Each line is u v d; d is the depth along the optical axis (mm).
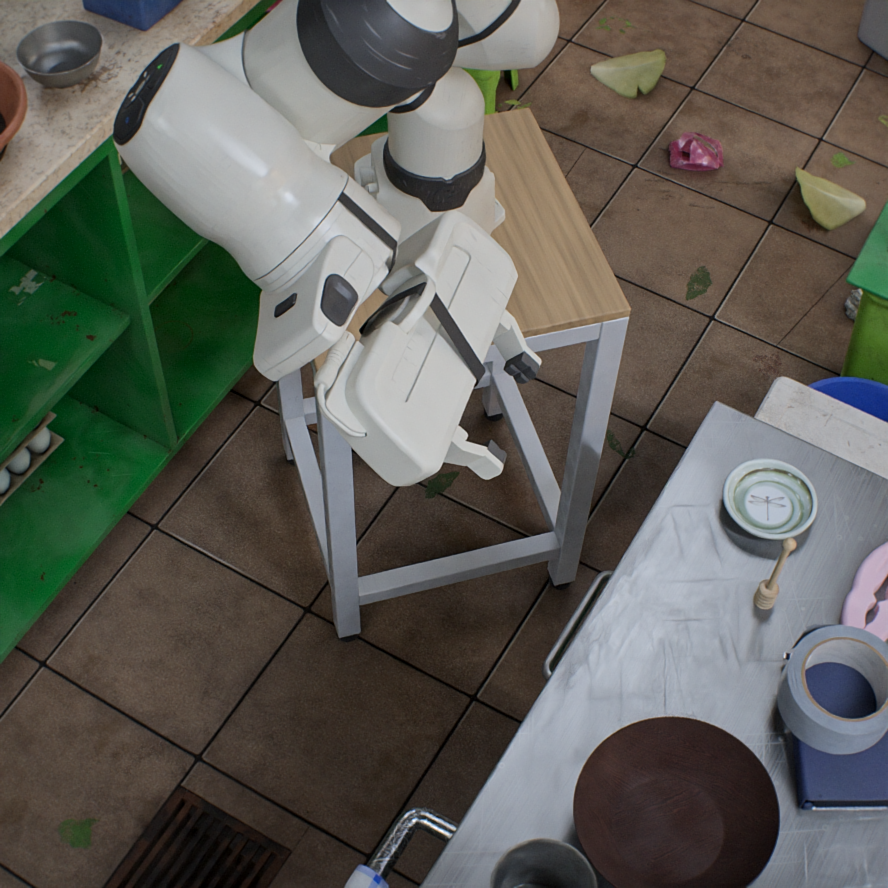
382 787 2032
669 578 1351
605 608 1329
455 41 819
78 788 2011
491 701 2119
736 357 2527
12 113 1595
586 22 3092
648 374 2497
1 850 1948
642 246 2681
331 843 1978
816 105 2952
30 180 1590
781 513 1388
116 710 2089
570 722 1260
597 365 1755
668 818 1204
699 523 1388
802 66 3029
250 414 2420
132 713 2086
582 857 1076
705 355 2527
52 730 2064
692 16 3119
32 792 2004
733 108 2932
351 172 1802
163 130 777
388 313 876
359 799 2020
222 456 2367
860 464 1772
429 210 1643
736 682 1287
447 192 1617
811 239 2711
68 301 2008
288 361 811
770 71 3013
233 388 2452
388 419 819
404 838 1249
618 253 2668
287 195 805
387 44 780
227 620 2185
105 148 1706
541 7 1425
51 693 2100
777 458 1437
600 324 1690
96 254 1916
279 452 2375
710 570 1357
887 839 1197
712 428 1457
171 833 1979
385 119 2728
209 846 1969
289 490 2331
